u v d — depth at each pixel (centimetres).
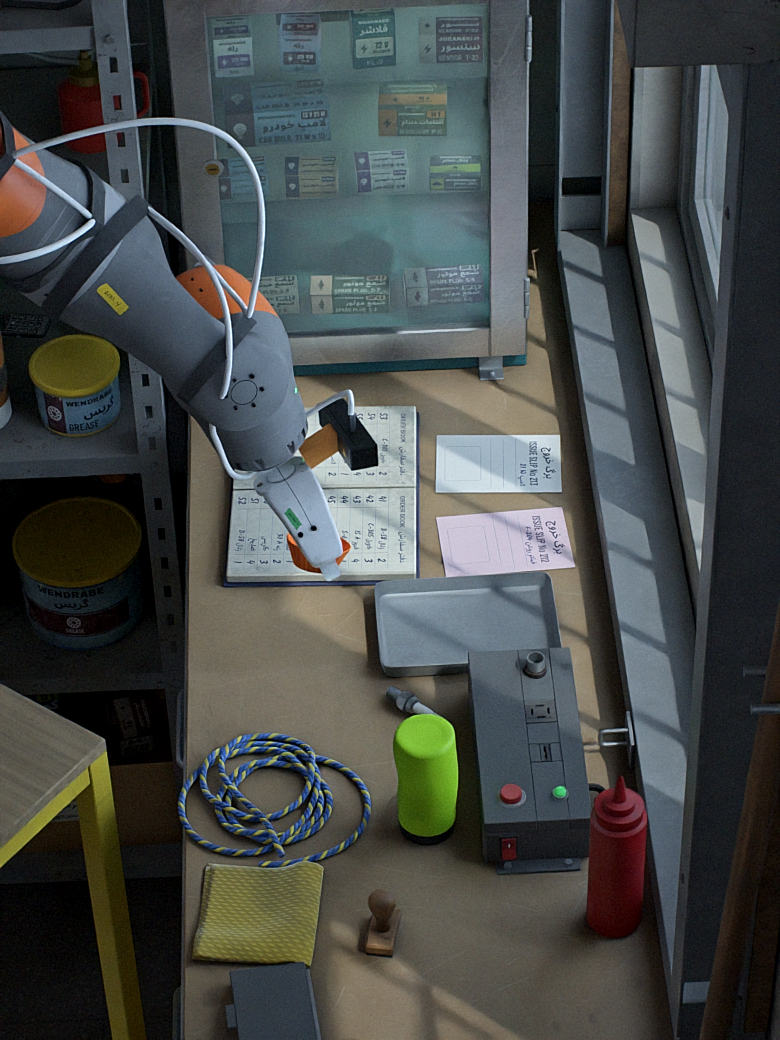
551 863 285.9
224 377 272.5
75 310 270.9
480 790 286.7
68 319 272.6
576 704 294.7
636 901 275.8
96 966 399.4
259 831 288.9
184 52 313.6
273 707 304.3
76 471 349.2
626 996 272.9
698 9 187.6
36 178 260.0
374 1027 270.9
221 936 278.6
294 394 284.0
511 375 346.5
